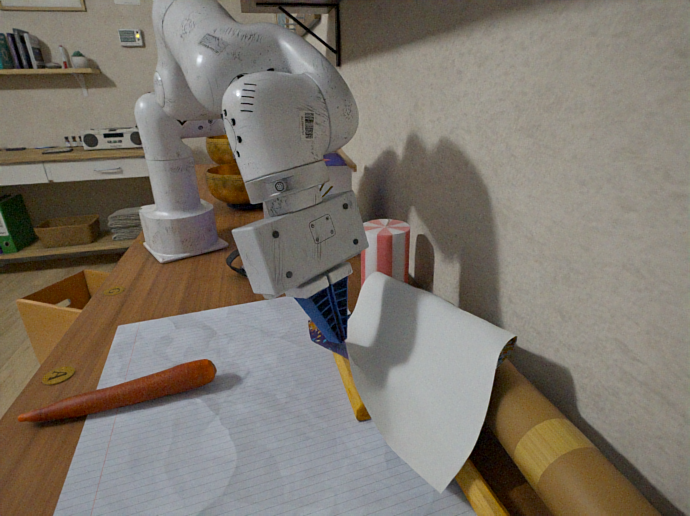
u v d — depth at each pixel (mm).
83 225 2577
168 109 513
